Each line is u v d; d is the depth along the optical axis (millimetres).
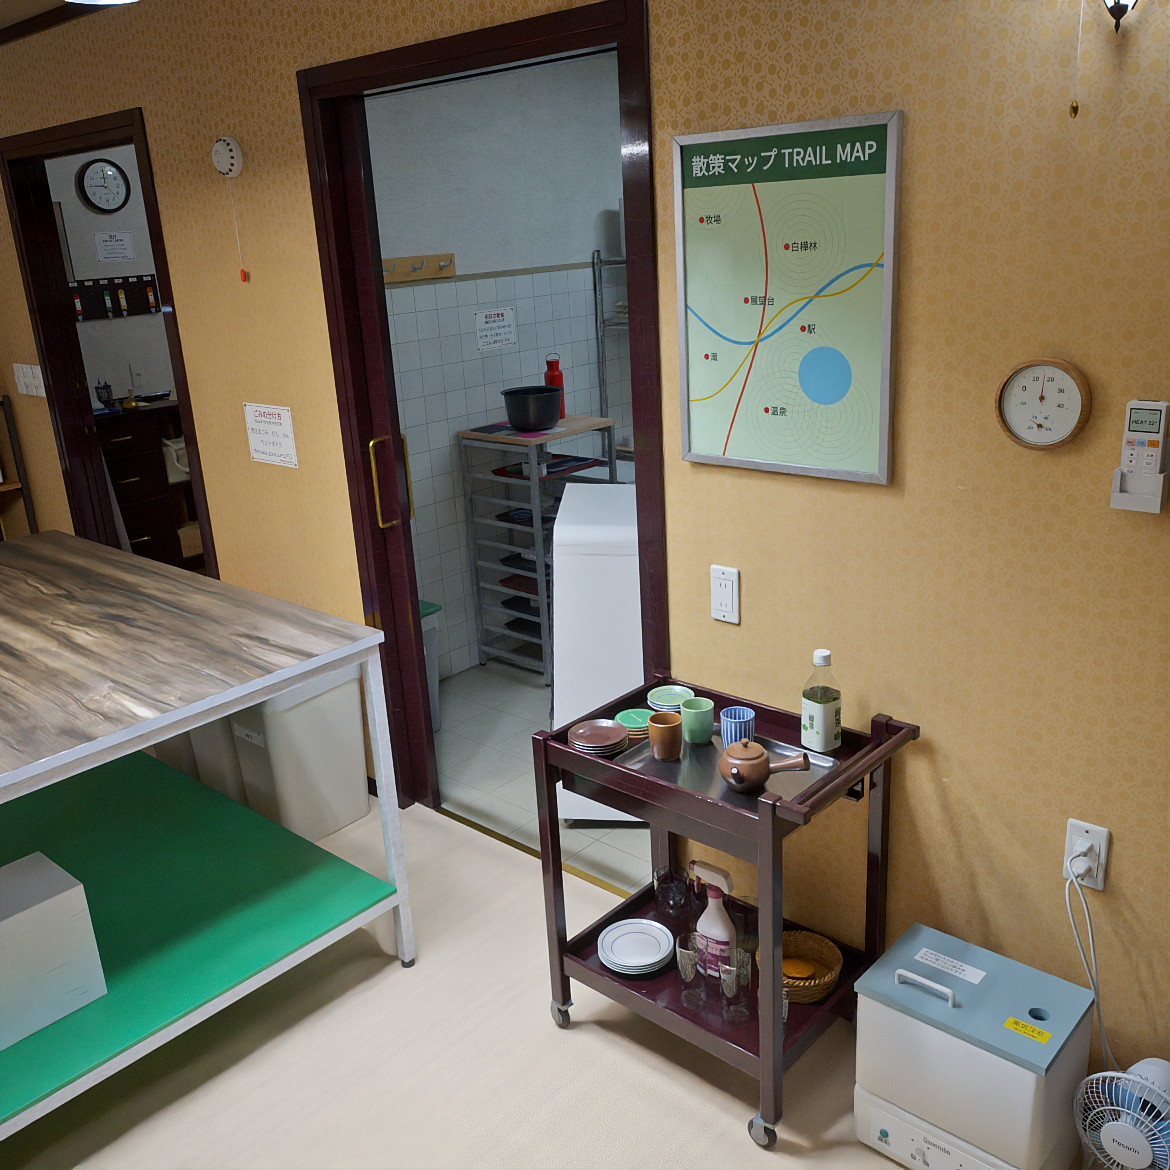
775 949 1948
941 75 1770
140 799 3105
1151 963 1935
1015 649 1947
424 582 4241
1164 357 1663
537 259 4383
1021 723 1977
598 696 3094
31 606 2754
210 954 2413
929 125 1803
